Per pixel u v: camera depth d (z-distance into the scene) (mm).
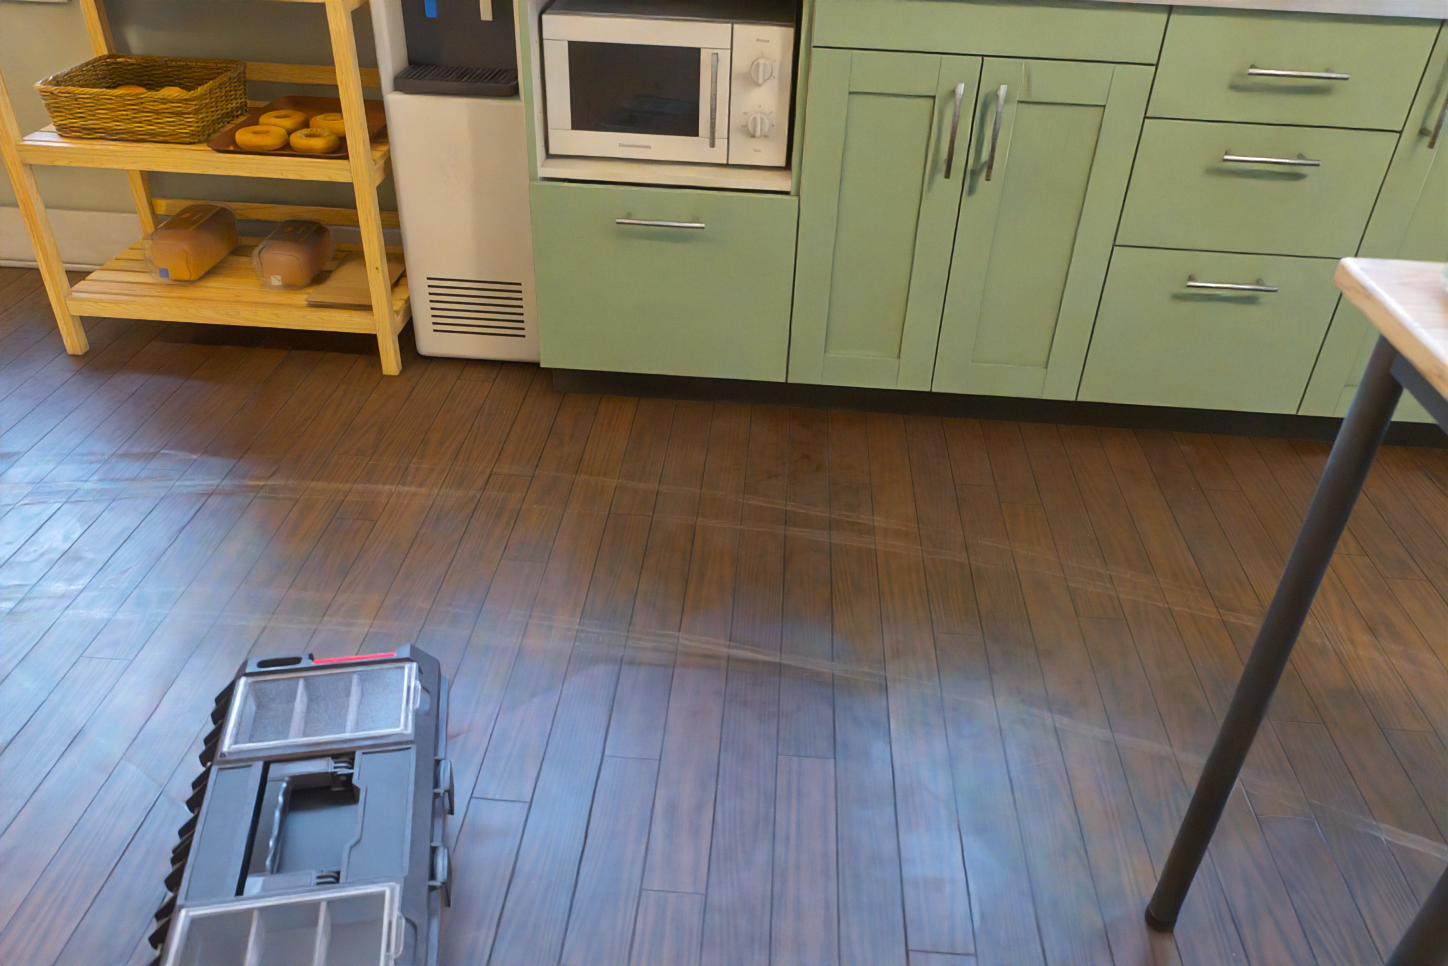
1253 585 1952
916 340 2224
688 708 1652
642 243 2147
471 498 2086
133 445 2196
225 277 2582
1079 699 1698
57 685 1644
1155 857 1458
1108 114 1957
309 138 2247
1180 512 2134
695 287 2191
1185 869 1301
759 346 2254
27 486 2066
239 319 2423
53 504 2022
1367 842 1491
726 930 1345
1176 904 1337
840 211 2094
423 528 2002
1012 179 2039
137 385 2395
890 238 2117
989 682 1722
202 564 1893
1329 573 1989
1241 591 1936
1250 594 1930
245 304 2452
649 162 2157
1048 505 2137
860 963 1315
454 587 1867
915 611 1859
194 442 2213
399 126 2231
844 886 1403
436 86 2170
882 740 1613
